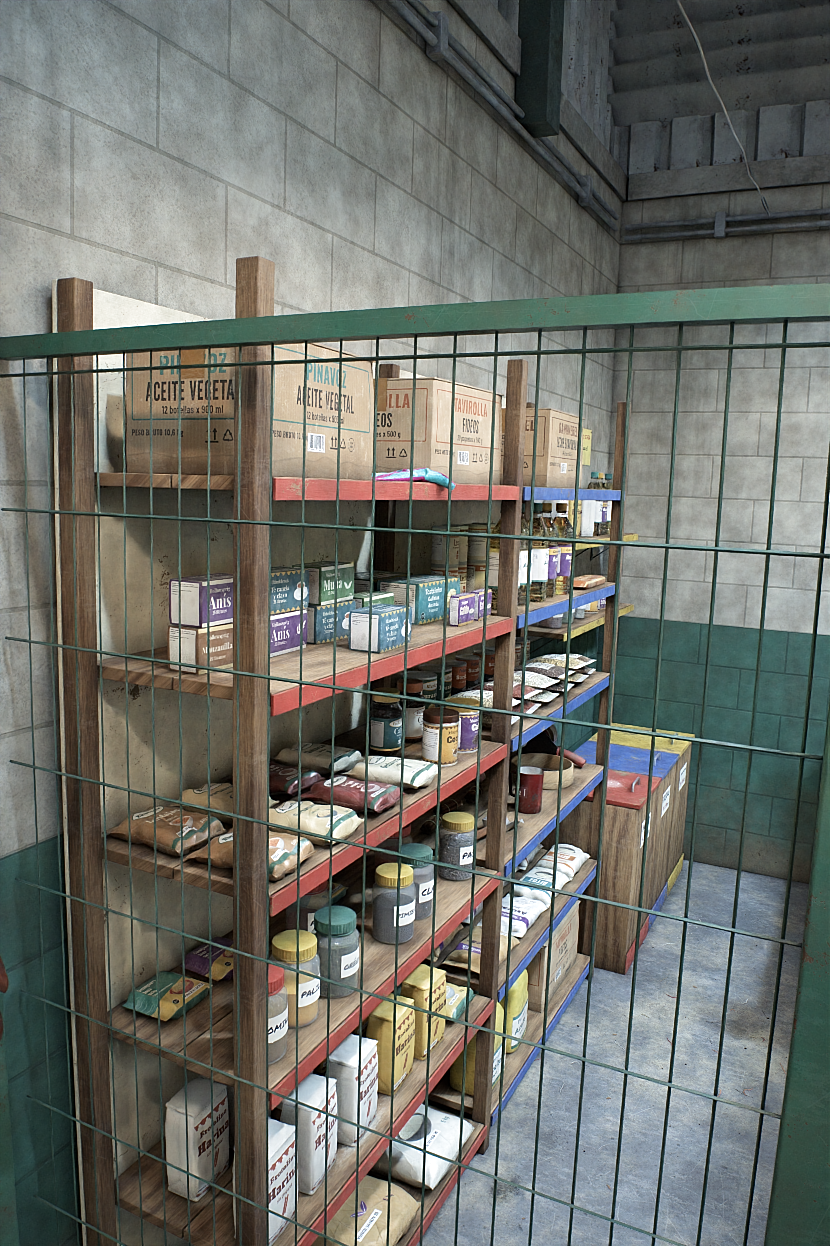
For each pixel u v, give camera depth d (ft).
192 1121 5.374
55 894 5.138
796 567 13.671
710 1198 7.618
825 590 13.521
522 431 7.238
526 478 8.482
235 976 4.608
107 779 5.301
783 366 2.871
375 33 7.302
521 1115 8.652
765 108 13.402
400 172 7.886
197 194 5.642
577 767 10.648
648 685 14.902
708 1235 7.213
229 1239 5.189
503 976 8.232
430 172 8.383
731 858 14.596
